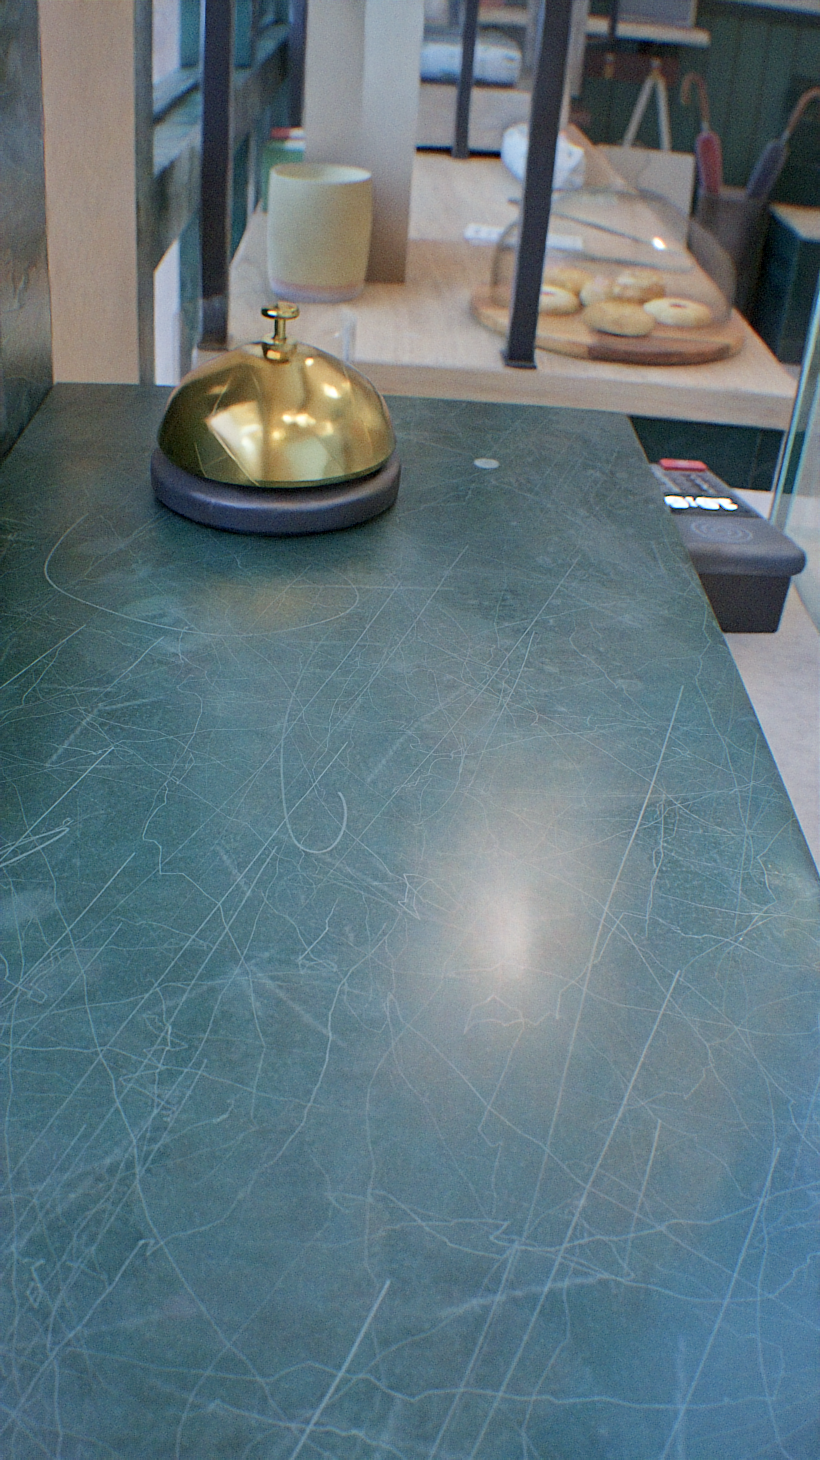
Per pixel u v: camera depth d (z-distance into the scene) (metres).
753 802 0.310
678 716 0.339
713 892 0.282
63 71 0.483
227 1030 0.244
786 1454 0.177
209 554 0.402
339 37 0.958
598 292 0.988
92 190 0.561
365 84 0.982
